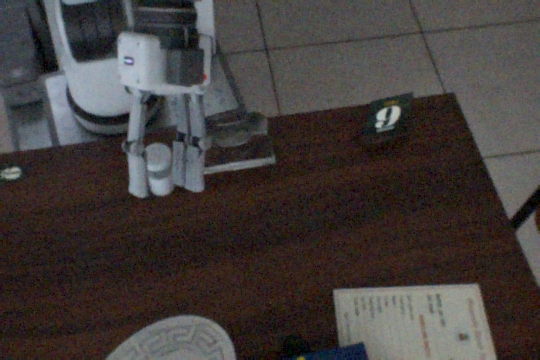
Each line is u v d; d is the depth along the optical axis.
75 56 1.130
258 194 1.140
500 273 1.064
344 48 2.355
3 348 0.994
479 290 1.047
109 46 1.129
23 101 1.884
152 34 0.693
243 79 2.276
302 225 1.108
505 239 1.097
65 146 1.191
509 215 1.996
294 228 1.105
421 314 1.024
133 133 0.720
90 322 1.016
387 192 1.143
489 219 1.116
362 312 1.025
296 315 1.024
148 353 0.798
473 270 1.066
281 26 2.411
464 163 1.177
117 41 0.775
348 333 1.007
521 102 2.228
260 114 1.137
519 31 2.403
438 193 1.143
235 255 1.077
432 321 1.018
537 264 1.911
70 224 1.106
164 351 0.799
